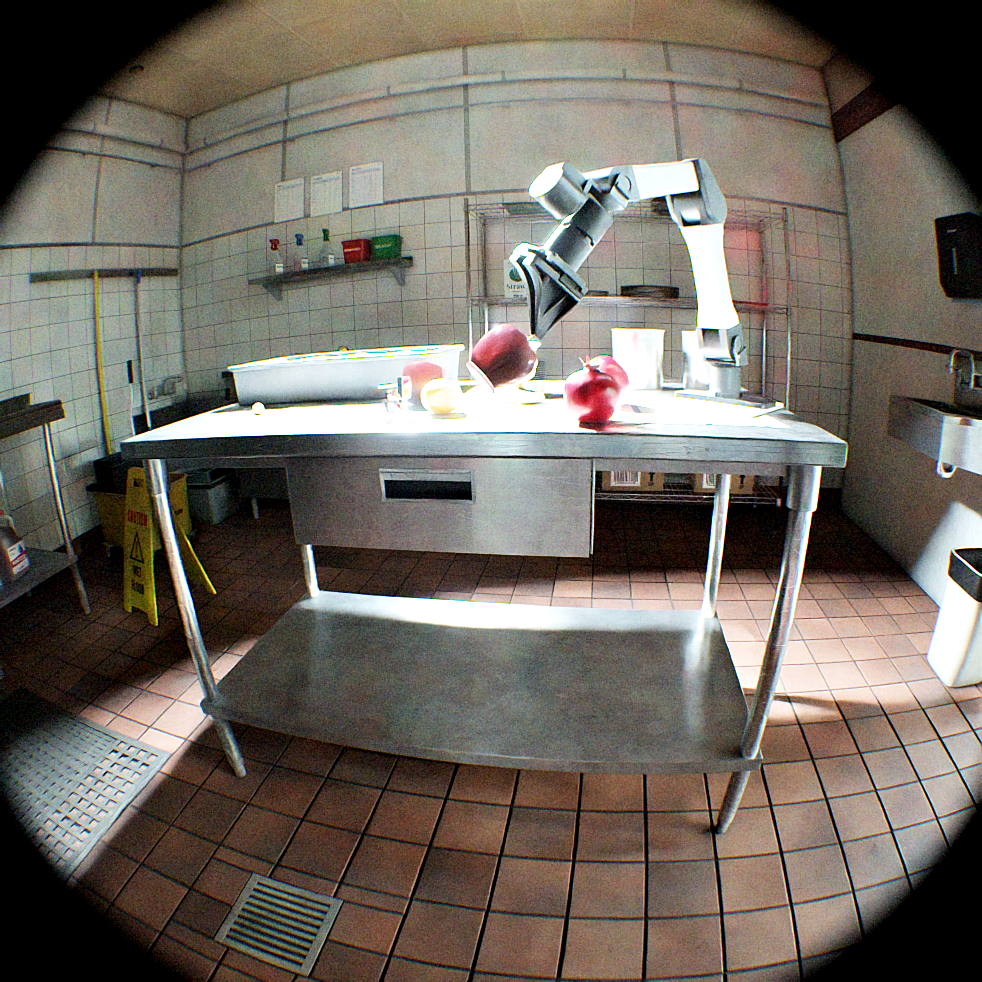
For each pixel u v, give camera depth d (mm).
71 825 933
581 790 1246
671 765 988
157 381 3288
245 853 1013
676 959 741
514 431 818
